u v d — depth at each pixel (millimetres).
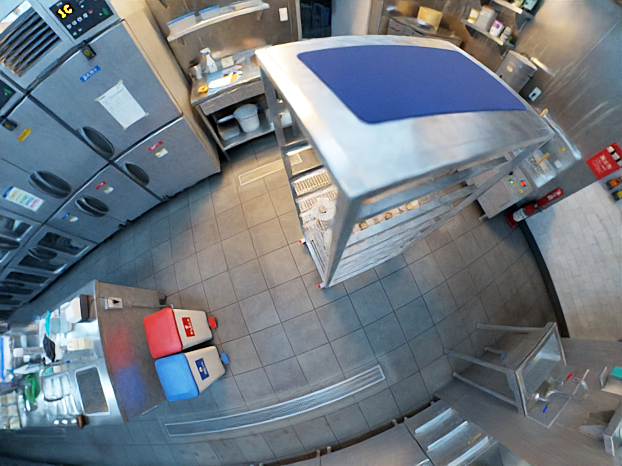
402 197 383
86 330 708
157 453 1037
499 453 499
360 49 299
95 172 962
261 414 1266
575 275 1089
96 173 1001
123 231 1783
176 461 1033
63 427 917
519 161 375
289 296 1566
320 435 1207
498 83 293
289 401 1307
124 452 975
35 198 687
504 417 632
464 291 1533
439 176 1896
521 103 272
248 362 1405
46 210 826
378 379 1360
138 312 1120
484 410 783
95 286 803
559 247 1240
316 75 261
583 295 1009
